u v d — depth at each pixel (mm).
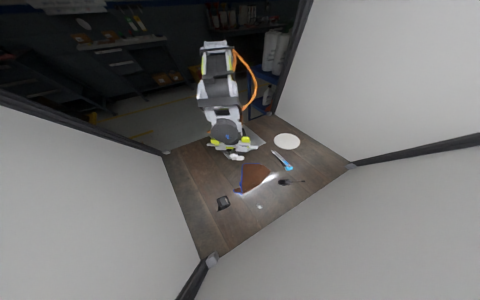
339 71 311
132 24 1466
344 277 121
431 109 233
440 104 221
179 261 255
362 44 249
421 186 185
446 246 104
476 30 161
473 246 96
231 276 214
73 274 136
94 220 184
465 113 207
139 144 398
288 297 131
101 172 246
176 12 1573
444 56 189
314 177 437
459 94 200
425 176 201
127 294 160
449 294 80
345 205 241
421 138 271
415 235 124
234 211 374
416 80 225
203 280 248
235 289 181
